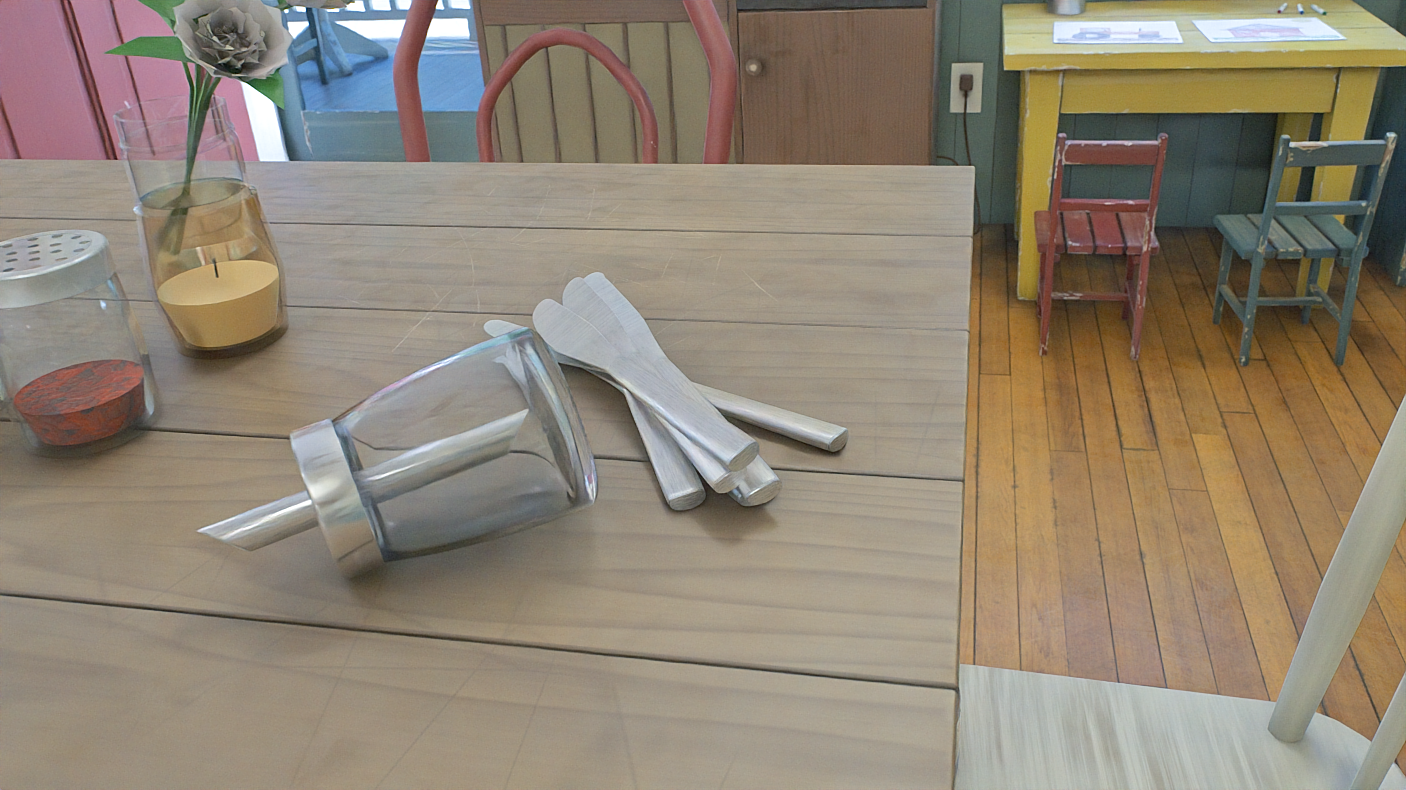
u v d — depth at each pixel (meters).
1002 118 2.736
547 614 0.416
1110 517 1.737
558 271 0.707
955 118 2.758
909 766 0.343
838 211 0.773
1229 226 2.165
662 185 0.844
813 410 0.535
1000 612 1.559
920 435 0.510
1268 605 1.540
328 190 0.880
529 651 0.398
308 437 0.419
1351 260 2.042
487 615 0.417
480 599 0.425
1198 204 2.733
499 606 0.421
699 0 1.184
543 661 0.393
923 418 0.523
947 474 0.481
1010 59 2.173
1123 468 1.853
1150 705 0.774
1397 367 2.093
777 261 0.701
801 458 0.499
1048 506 1.771
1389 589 1.555
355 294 0.693
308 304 0.684
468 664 0.394
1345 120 2.145
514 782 0.346
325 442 0.416
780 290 0.662
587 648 0.399
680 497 0.465
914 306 0.632
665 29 2.351
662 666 0.387
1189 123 2.654
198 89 0.704
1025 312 2.390
